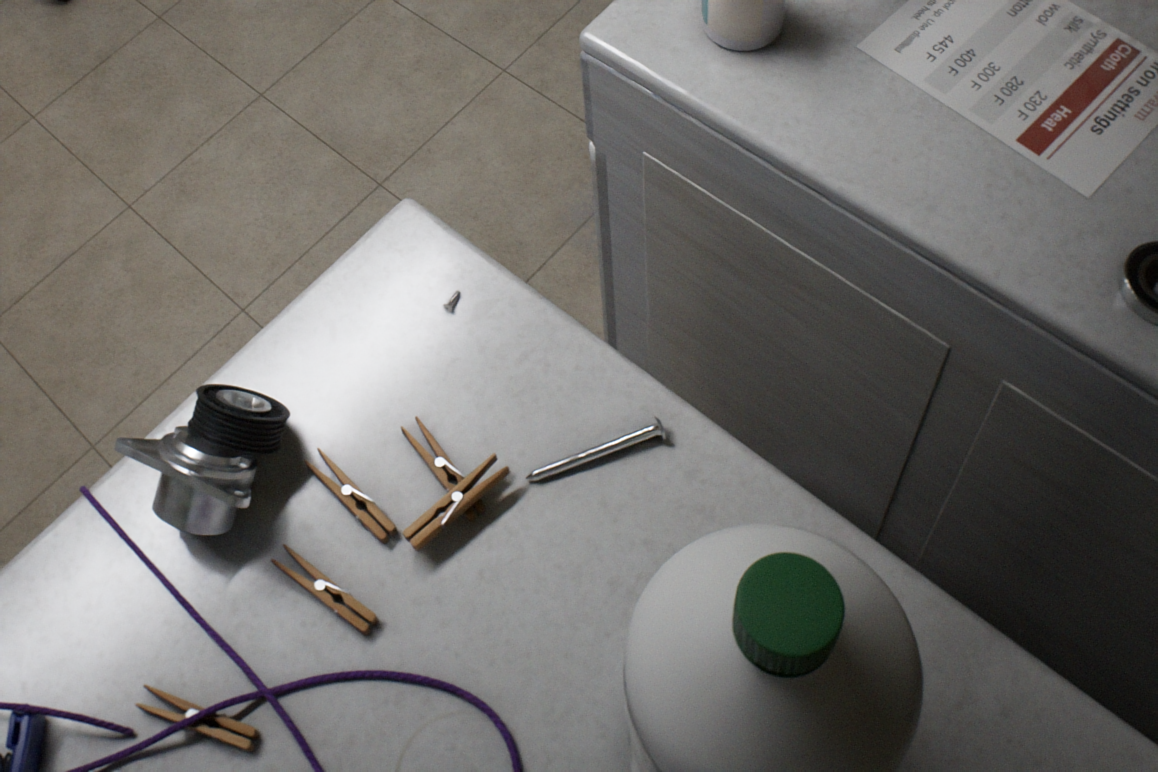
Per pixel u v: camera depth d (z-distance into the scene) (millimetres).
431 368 824
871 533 1161
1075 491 866
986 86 889
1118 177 825
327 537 762
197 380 1943
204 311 2021
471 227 2039
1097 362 768
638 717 502
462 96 2214
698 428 767
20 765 681
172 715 698
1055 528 917
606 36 978
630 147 1037
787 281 982
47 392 1971
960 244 815
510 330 832
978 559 1037
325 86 2281
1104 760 611
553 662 694
